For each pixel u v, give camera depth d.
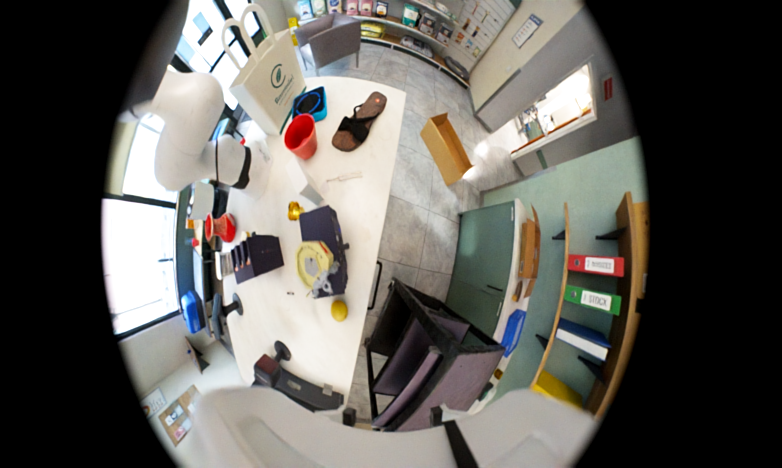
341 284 0.293
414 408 0.282
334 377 0.372
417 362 0.664
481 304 0.789
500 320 0.529
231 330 0.300
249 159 0.254
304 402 0.248
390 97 0.435
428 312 0.609
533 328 0.355
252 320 0.335
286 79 0.258
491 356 0.320
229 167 0.178
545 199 0.437
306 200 0.390
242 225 0.349
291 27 0.859
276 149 0.378
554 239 0.328
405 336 0.654
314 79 0.402
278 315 0.359
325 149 0.401
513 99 0.761
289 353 0.347
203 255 0.790
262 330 0.341
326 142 0.402
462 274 1.161
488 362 0.318
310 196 0.308
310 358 0.366
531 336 0.346
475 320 0.795
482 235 0.971
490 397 0.370
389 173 0.421
